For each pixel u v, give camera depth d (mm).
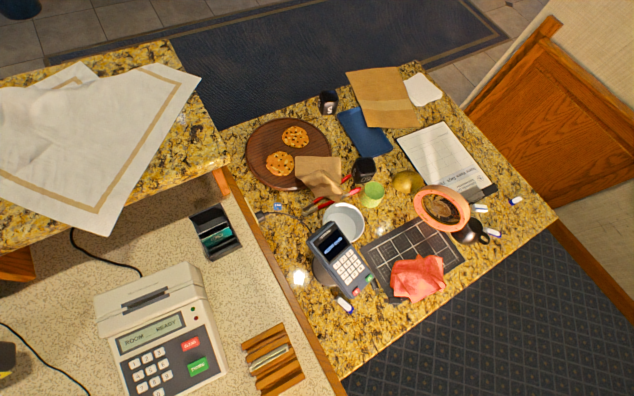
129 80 488
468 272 782
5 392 444
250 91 1921
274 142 861
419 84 1051
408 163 908
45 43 1873
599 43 1214
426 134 961
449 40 2419
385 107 988
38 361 465
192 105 498
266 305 542
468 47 2411
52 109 443
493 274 1596
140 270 540
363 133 932
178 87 509
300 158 844
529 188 927
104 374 468
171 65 529
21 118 434
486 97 1673
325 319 687
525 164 1647
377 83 1033
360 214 746
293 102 1928
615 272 1546
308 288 712
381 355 1356
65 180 414
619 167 1284
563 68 1296
